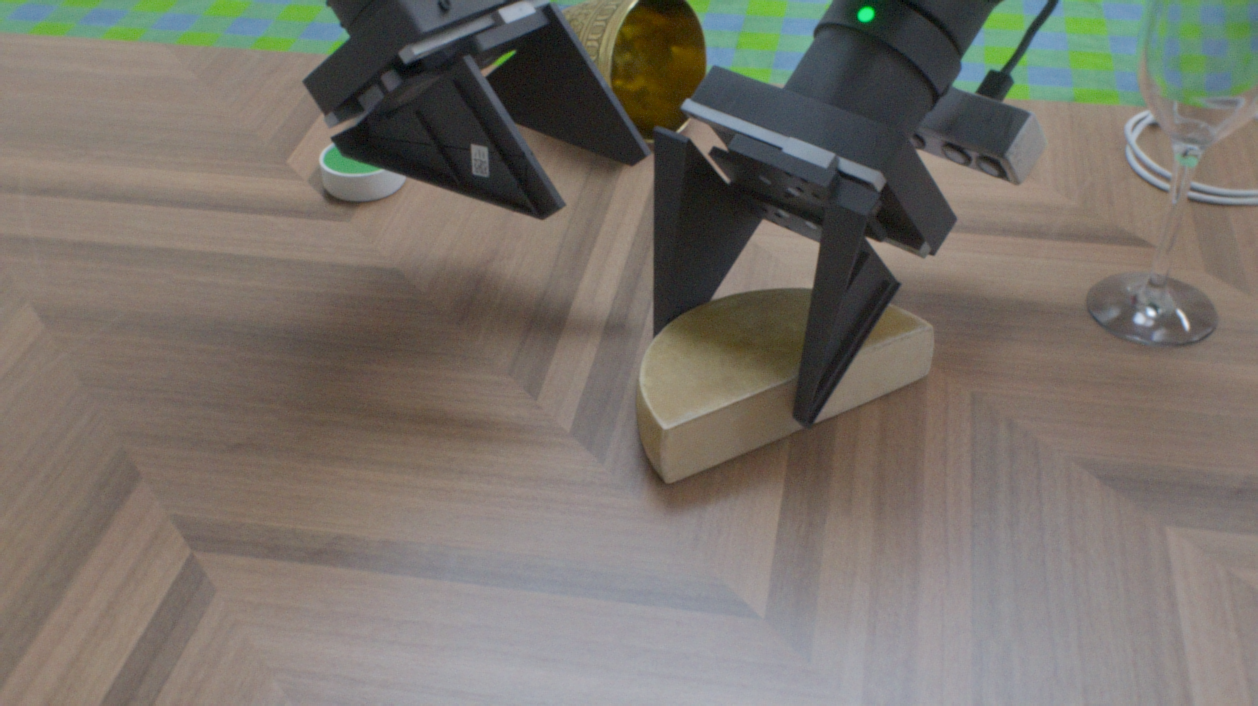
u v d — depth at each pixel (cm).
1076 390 64.2
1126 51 91.3
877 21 58.9
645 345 67.4
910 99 59.4
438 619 54.1
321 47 93.9
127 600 55.2
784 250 73.5
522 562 56.4
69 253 74.5
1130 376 64.9
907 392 64.3
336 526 58.2
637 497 59.2
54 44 94.3
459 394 64.7
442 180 62.5
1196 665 51.7
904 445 61.4
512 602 54.7
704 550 56.7
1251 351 66.2
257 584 55.7
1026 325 68.1
